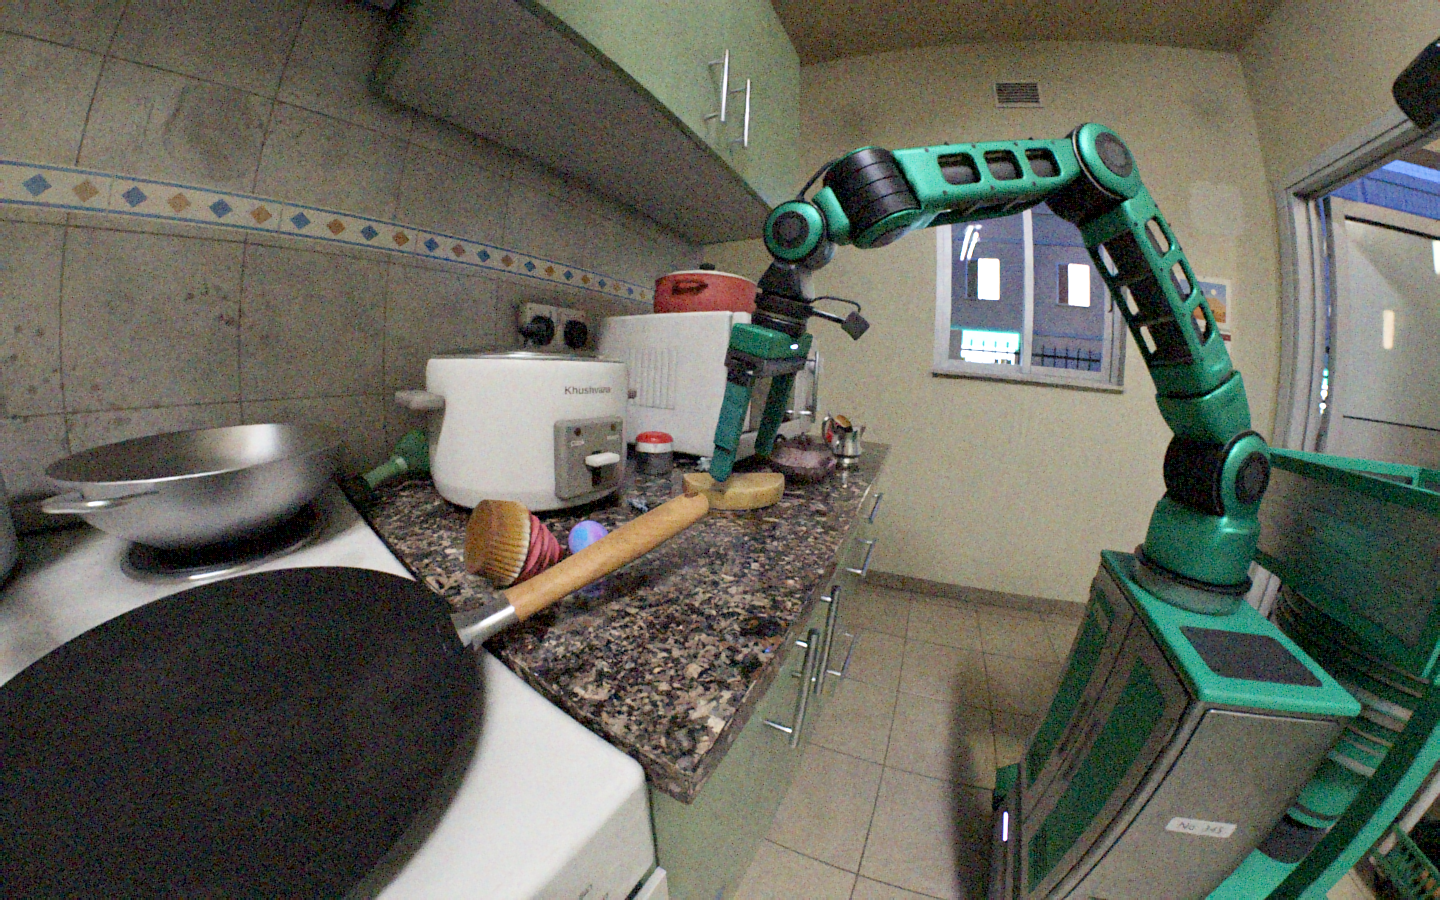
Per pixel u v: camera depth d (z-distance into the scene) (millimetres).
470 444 341
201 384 247
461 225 538
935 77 1471
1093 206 332
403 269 468
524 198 635
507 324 653
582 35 339
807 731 707
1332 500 186
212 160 209
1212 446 311
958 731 891
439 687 132
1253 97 702
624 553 237
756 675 194
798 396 914
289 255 321
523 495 359
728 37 615
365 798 72
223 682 85
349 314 407
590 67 397
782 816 679
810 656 331
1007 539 1539
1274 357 867
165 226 183
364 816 66
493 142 550
